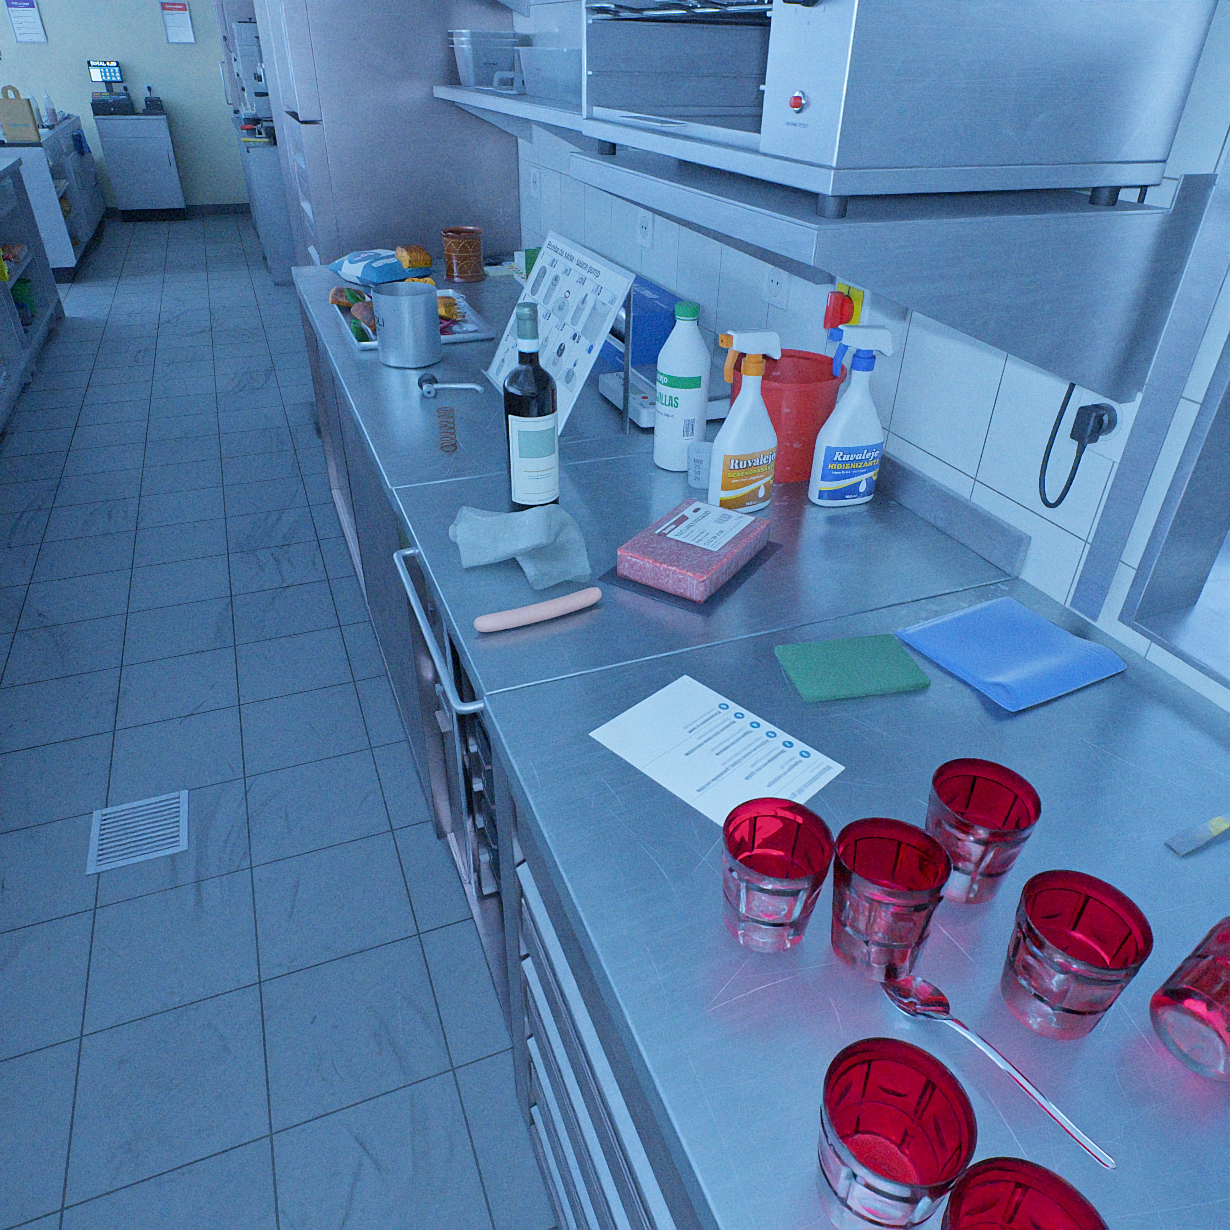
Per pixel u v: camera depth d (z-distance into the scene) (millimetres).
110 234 7955
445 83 2670
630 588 1145
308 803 2067
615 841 782
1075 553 1113
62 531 3172
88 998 1635
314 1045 1569
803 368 1492
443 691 1536
